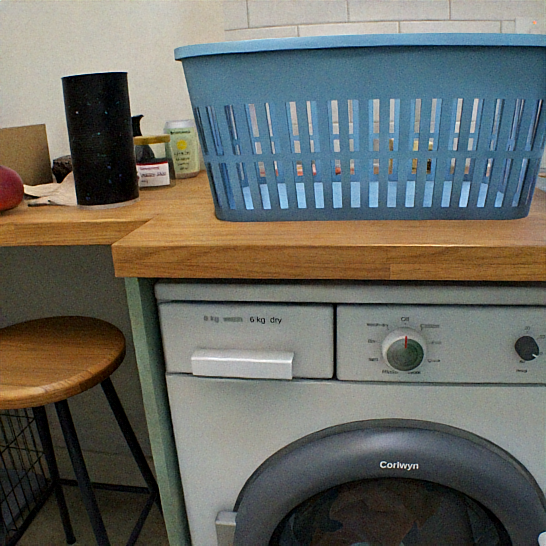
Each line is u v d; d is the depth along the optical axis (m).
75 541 1.300
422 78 0.550
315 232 0.587
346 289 0.601
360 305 0.607
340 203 0.713
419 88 0.555
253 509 0.682
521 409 0.615
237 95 0.585
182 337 0.656
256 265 0.560
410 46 0.537
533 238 0.527
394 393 0.637
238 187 0.633
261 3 1.015
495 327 0.583
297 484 0.650
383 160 0.596
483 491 0.609
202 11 1.047
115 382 1.395
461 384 0.620
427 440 0.619
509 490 0.607
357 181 0.878
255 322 0.632
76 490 1.497
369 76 0.557
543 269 0.509
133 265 0.585
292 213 0.639
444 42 0.524
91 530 1.342
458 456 0.608
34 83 1.158
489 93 0.546
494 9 0.943
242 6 1.023
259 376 0.626
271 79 0.572
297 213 0.638
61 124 1.180
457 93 0.552
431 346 0.604
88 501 0.879
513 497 0.608
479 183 0.592
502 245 0.509
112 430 1.454
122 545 1.292
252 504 0.684
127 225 0.714
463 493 0.632
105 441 1.473
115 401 1.028
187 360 0.666
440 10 0.962
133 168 0.807
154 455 0.698
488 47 0.525
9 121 1.199
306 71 0.564
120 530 1.343
